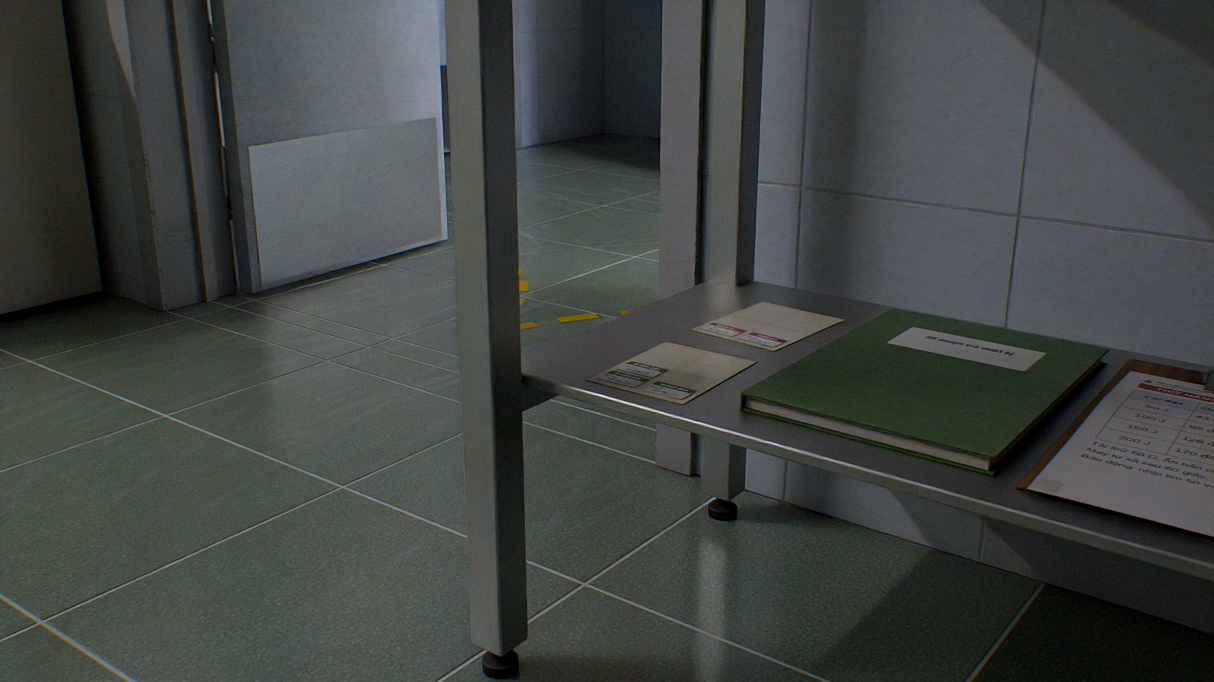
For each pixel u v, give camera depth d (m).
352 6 2.385
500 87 0.924
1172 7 1.044
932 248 1.242
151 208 2.150
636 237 2.803
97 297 2.308
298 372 1.895
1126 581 1.204
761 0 1.218
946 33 1.174
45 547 1.334
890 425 0.869
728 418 0.924
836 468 0.849
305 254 2.401
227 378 1.867
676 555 1.317
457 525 1.386
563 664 1.115
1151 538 0.734
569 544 1.342
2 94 2.056
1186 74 1.051
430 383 1.846
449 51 0.919
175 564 1.297
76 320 2.163
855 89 1.249
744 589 1.247
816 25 1.258
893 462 0.844
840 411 0.896
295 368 1.913
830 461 0.851
